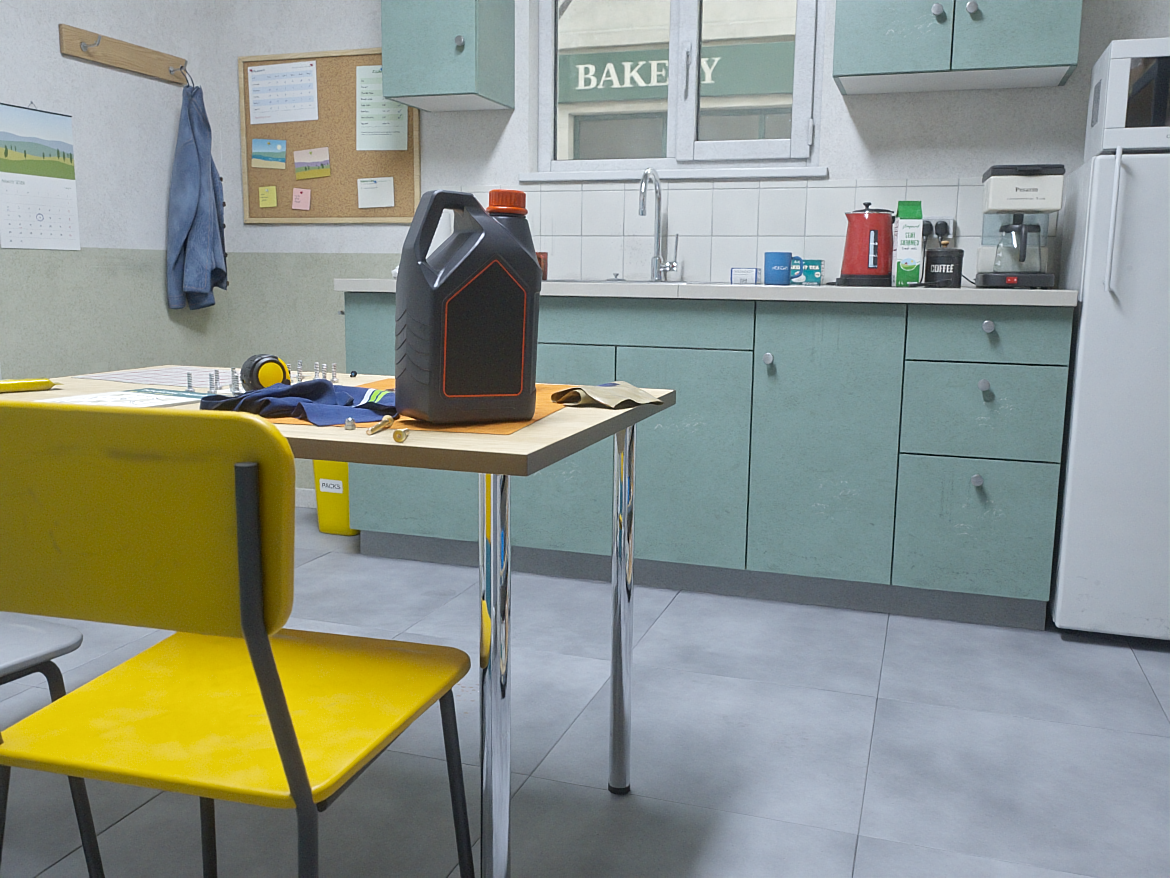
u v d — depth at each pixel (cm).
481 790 129.3
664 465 294.7
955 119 310.6
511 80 350.3
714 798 184.6
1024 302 254.6
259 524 85.6
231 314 404.1
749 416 284.8
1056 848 169.7
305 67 377.4
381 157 372.7
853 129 320.4
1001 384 262.7
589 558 313.6
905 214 278.9
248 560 85.1
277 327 398.1
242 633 88.4
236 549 87.4
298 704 113.2
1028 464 263.3
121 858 163.4
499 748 127.6
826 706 224.3
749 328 281.3
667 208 342.3
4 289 306.8
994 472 266.2
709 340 285.3
